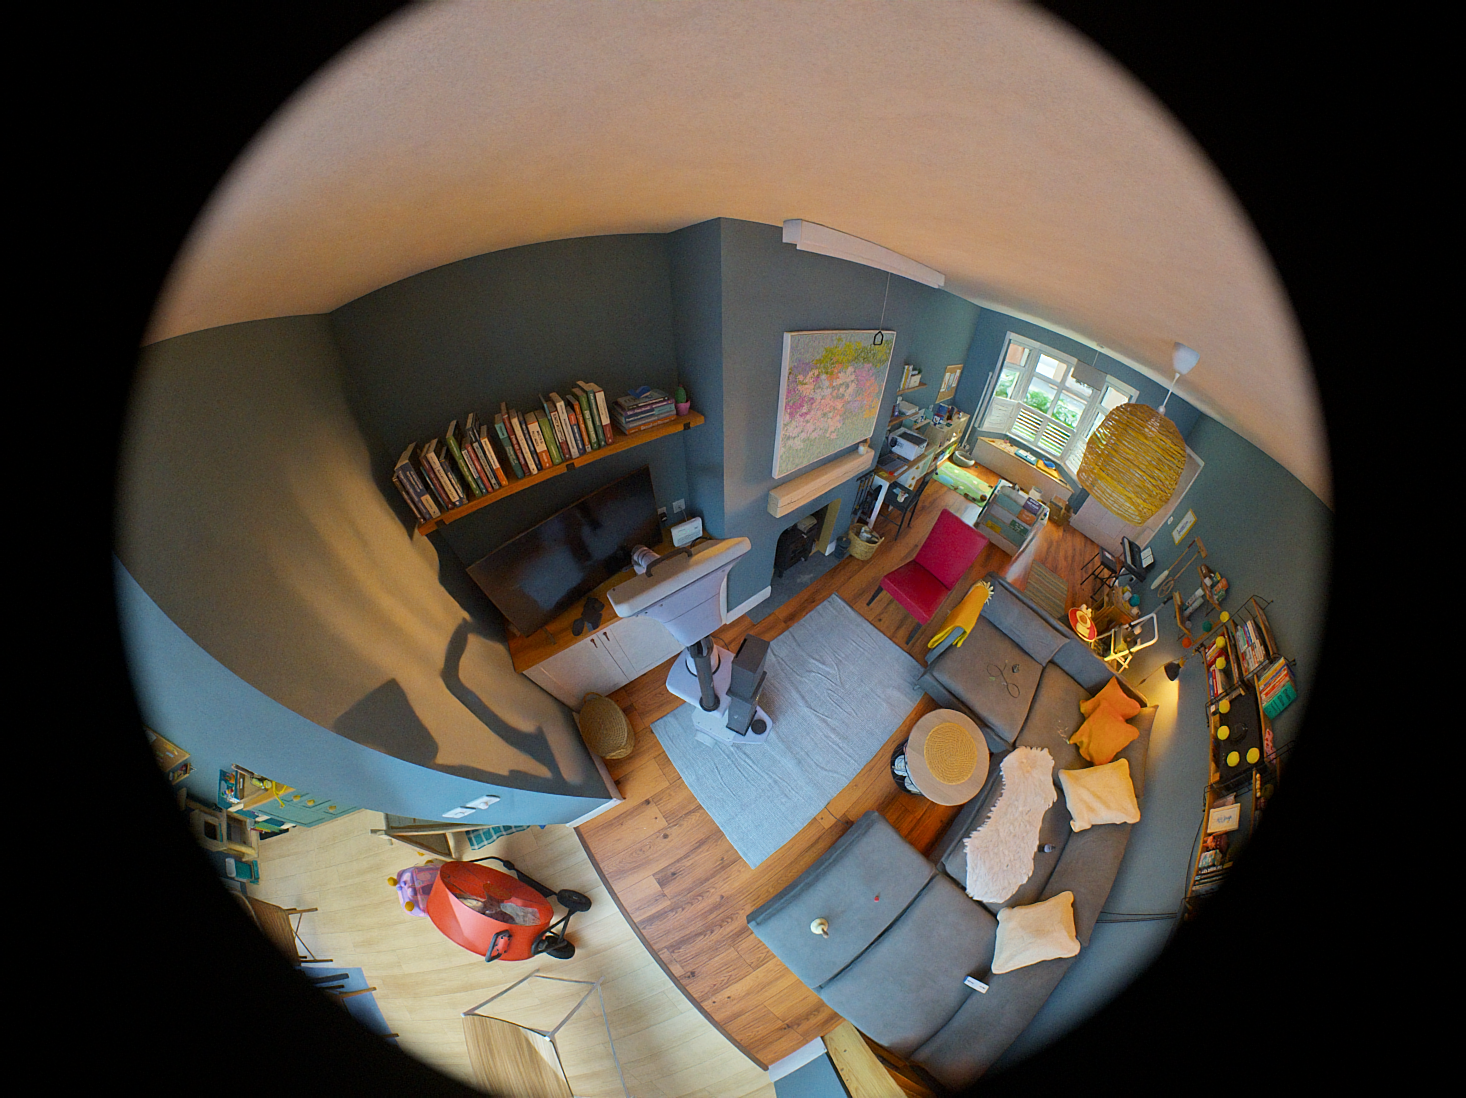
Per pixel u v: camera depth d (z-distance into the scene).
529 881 1.039
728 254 0.905
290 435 0.322
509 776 0.727
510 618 1.258
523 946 0.544
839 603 2.671
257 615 0.175
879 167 0.315
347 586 0.447
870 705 1.983
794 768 1.700
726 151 0.324
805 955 0.666
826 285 1.226
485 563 1.063
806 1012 0.501
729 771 1.708
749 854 1.311
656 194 0.533
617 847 1.318
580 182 0.384
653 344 1.339
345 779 0.278
